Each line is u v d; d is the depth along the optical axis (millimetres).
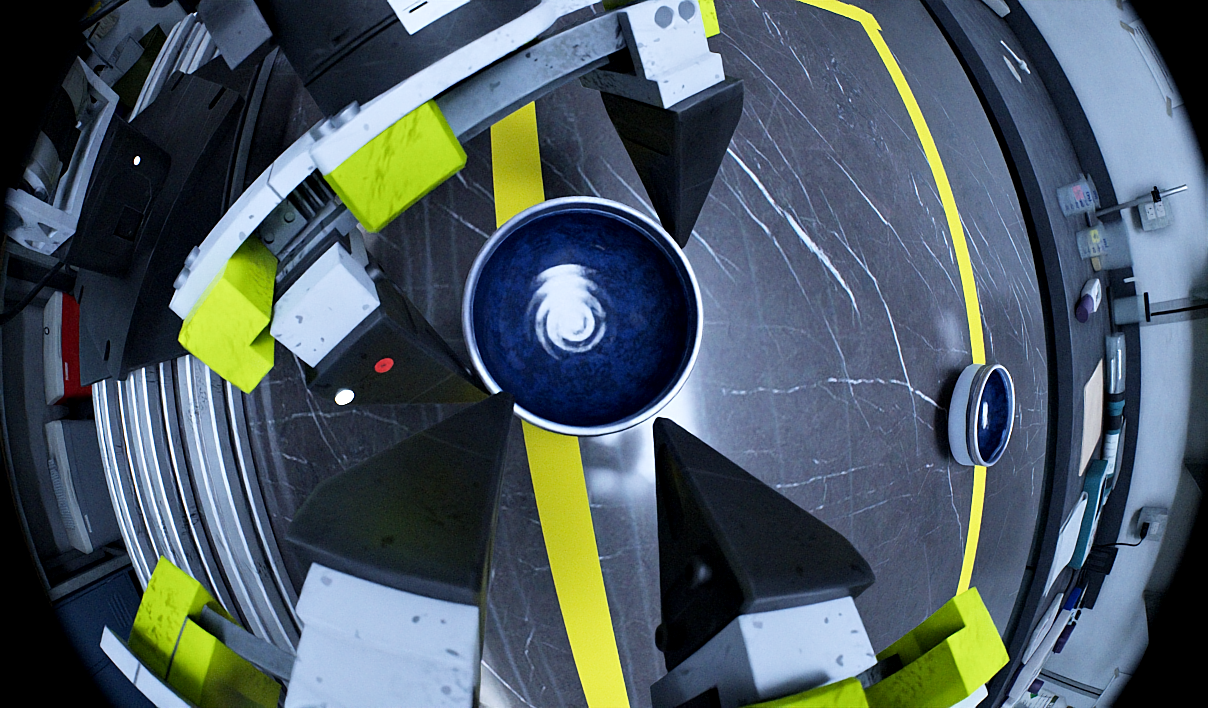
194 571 118
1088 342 310
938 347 237
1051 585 275
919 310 234
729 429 203
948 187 255
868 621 216
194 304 55
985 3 371
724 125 104
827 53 240
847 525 214
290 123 171
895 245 234
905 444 226
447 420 77
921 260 238
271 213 75
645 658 188
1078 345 293
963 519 238
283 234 80
